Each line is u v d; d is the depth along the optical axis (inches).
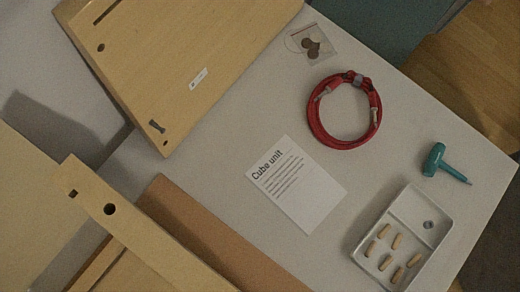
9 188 20.73
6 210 21.36
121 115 29.70
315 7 50.67
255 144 30.88
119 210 14.83
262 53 32.77
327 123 31.79
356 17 47.36
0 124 18.14
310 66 32.86
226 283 14.54
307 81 32.51
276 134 31.21
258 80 32.16
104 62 19.79
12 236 22.83
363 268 28.50
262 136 31.08
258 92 31.92
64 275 27.35
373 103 31.29
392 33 45.60
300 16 33.92
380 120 31.64
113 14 18.56
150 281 26.52
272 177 30.36
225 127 31.00
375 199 30.64
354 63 33.28
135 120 24.96
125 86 22.02
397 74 33.39
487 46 67.57
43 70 19.26
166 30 22.18
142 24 20.45
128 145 30.01
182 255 14.64
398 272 28.93
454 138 32.45
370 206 30.48
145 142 30.18
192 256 14.66
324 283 28.81
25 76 18.41
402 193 30.73
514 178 40.53
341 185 30.68
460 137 32.52
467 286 54.77
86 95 24.04
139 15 19.93
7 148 19.24
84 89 23.45
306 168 30.74
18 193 21.48
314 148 31.20
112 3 18.14
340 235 29.75
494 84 65.82
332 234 29.72
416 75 64.79
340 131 31.72
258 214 29.62
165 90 25.16
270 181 30.28
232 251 28.63
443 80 65.04
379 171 31.21
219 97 31.09
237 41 28.71
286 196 30.09
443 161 31.15
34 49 17.79
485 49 67.37
